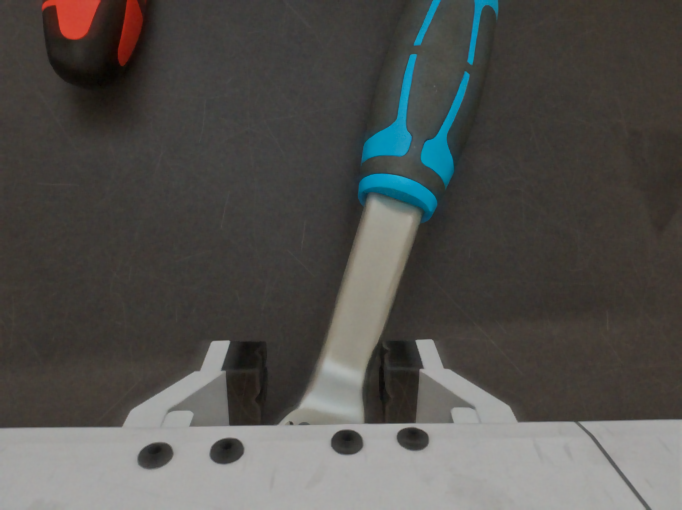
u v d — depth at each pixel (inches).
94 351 6.05
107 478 3.37
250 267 6.53
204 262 6.48
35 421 5.79
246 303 6.40
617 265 7.14
